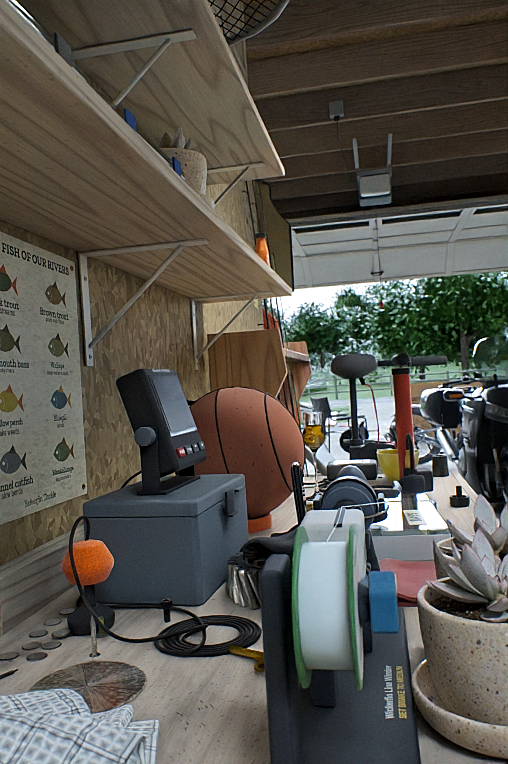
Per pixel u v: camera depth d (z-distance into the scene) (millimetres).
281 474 1083
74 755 397
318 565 360
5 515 790
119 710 497
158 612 750
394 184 6512
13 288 840
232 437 1059
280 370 1756
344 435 4841
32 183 688
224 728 487
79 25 966
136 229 912
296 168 6087
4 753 393
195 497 783
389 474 1543
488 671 424
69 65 483
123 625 715
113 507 785
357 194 7182
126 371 1204
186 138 1430
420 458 8203
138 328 1280
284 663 365
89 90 515
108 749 404
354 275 8584
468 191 6956
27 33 423
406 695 495
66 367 969
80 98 499
